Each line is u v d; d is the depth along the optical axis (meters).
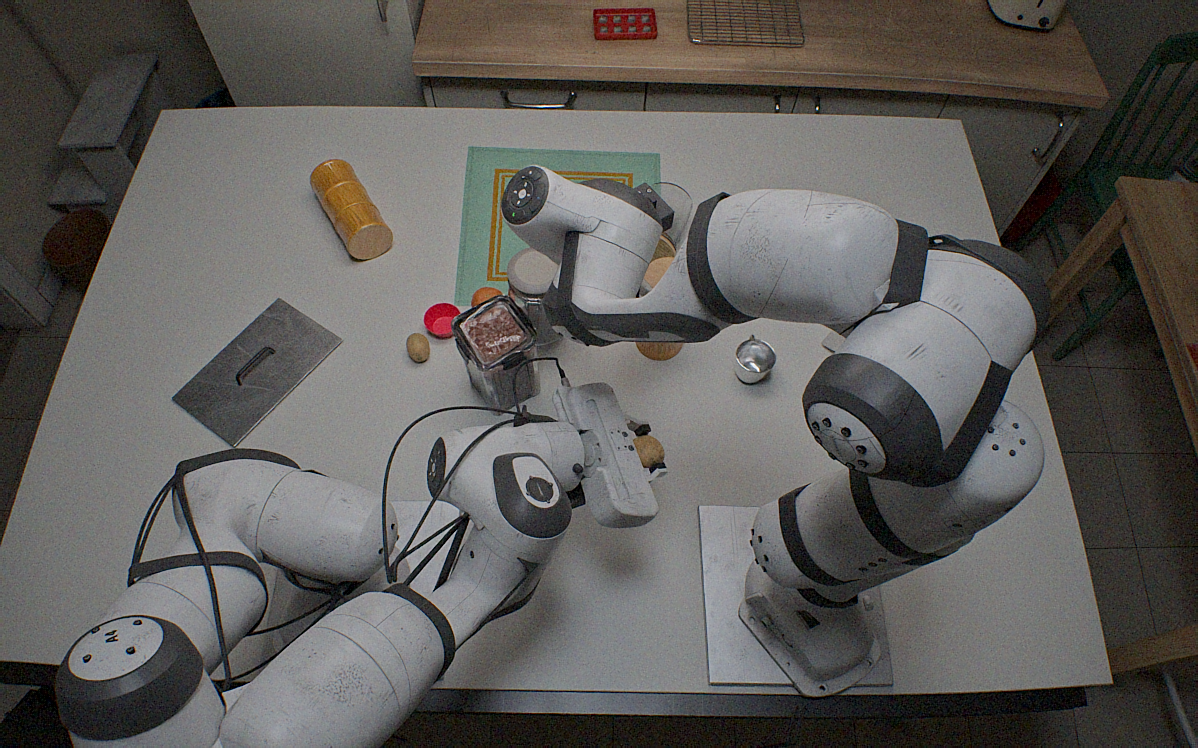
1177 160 2.497
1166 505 2.113
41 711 1.294
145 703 0.480
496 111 1.640
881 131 1.624
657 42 1.657
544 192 0.810
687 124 1.628
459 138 1.601
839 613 1.017
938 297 0.542
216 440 1.266
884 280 0.550
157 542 1.182
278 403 1.300
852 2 1.737
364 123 1.619
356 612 0.605
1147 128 2.011
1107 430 2.228
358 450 1.260
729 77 1.635
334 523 0.787
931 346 0.521
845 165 1.576
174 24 2.202
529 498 0.770
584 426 0.941
